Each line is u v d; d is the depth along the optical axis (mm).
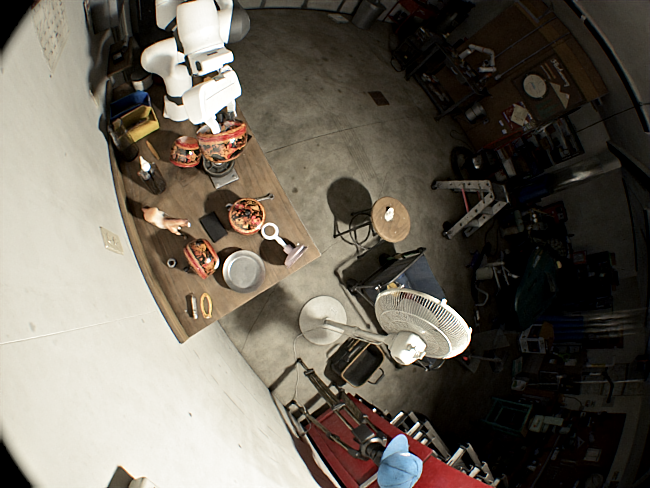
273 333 1569
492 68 2173
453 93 3235
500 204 2254
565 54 1413
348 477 796
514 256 2563
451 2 3113
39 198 117
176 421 269
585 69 1304
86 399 101
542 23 1348
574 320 2482
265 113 1856
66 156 207
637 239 2304
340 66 2447
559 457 1432
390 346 885
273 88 1941
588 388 1971
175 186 682
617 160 1881
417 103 3009
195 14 202
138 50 1195
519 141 4211
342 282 1905
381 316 958
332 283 1863
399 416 1156
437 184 2579
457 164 3007
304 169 1939
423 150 2772
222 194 768
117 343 247
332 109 2222
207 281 692
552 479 1165
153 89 647
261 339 1519
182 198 691
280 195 875
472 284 2496
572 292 4275
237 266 743
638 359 1258
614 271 3247
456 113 3185
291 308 1671
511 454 1888
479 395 2509
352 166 2182
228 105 447
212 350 856
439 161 2890
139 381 247
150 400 241
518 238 3757
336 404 1012
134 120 585
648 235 1353
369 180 2243
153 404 242
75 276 195
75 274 196
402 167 2507
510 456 1865
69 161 222
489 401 2614
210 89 332
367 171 2255
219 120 430
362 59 2696
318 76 2240
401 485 496
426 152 2793
